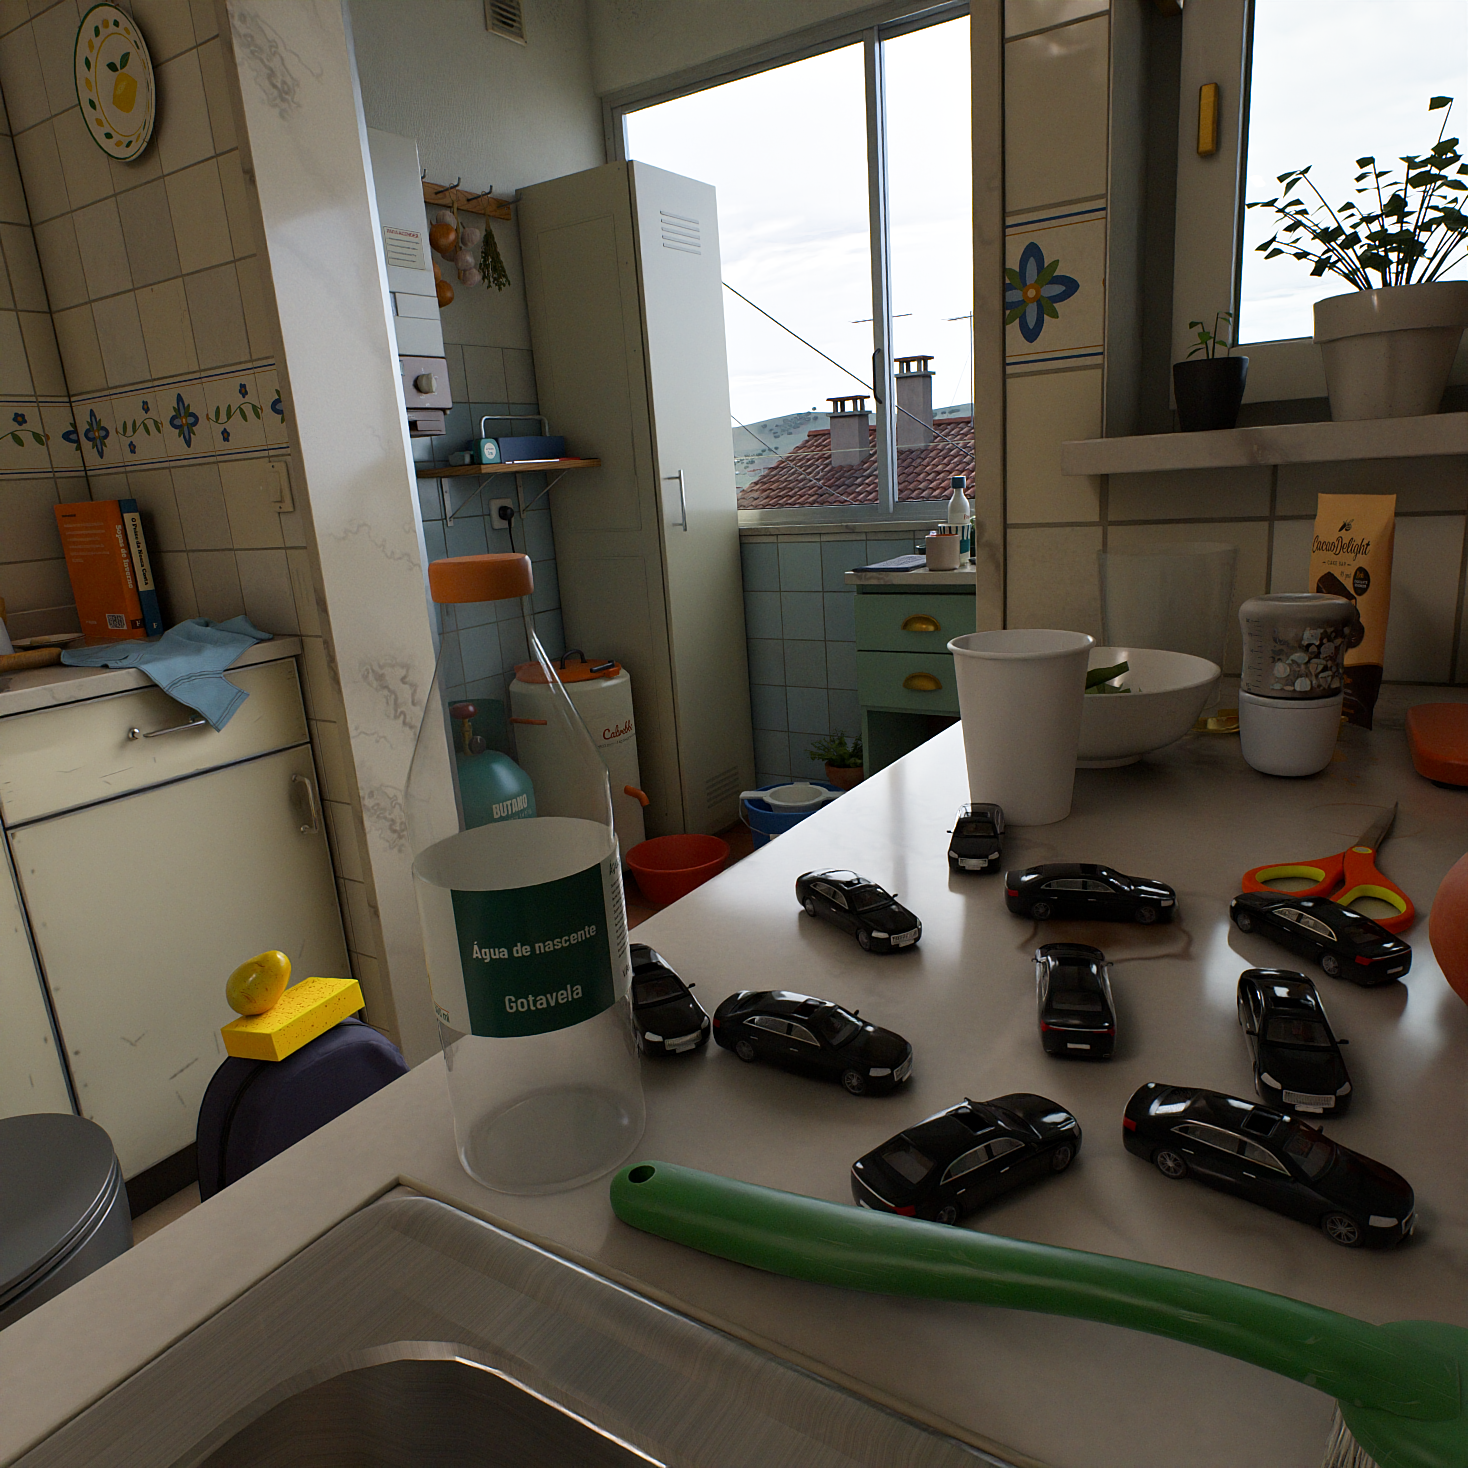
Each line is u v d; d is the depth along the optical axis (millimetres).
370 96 2518
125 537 1905
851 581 2585
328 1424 283
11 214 1904
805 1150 360
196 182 1656
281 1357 285
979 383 1070
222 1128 1334
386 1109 401
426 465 2737
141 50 1619
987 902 547
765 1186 319
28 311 1941
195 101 1610
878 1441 247
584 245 2829
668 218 2828
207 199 1652
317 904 1894
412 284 2390
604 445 2960
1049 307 1022
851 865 610
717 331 3061
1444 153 763
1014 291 1036
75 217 1853
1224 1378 262
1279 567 971
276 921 1826
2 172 1887
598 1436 260
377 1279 311
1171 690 697
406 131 2612
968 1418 256
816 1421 254
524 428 3023
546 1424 271
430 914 329
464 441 2839
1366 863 543
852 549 3068
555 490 3098
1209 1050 401
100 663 1635
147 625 1946
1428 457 889
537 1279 305
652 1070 415
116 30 1648
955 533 2518
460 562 312
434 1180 358
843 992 465
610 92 3154
